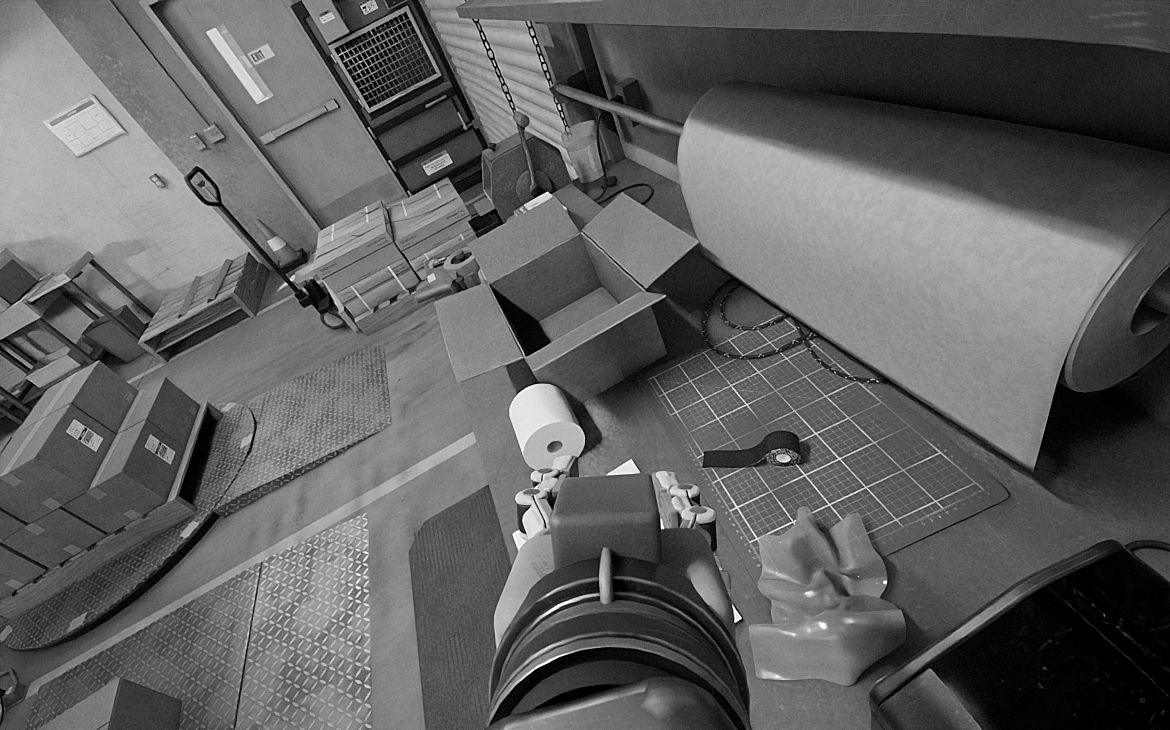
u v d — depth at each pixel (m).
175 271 5.118
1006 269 0.420
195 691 1.863
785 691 0.535
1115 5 0.192
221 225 5.049
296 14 3.938
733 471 0.731
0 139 4.187
